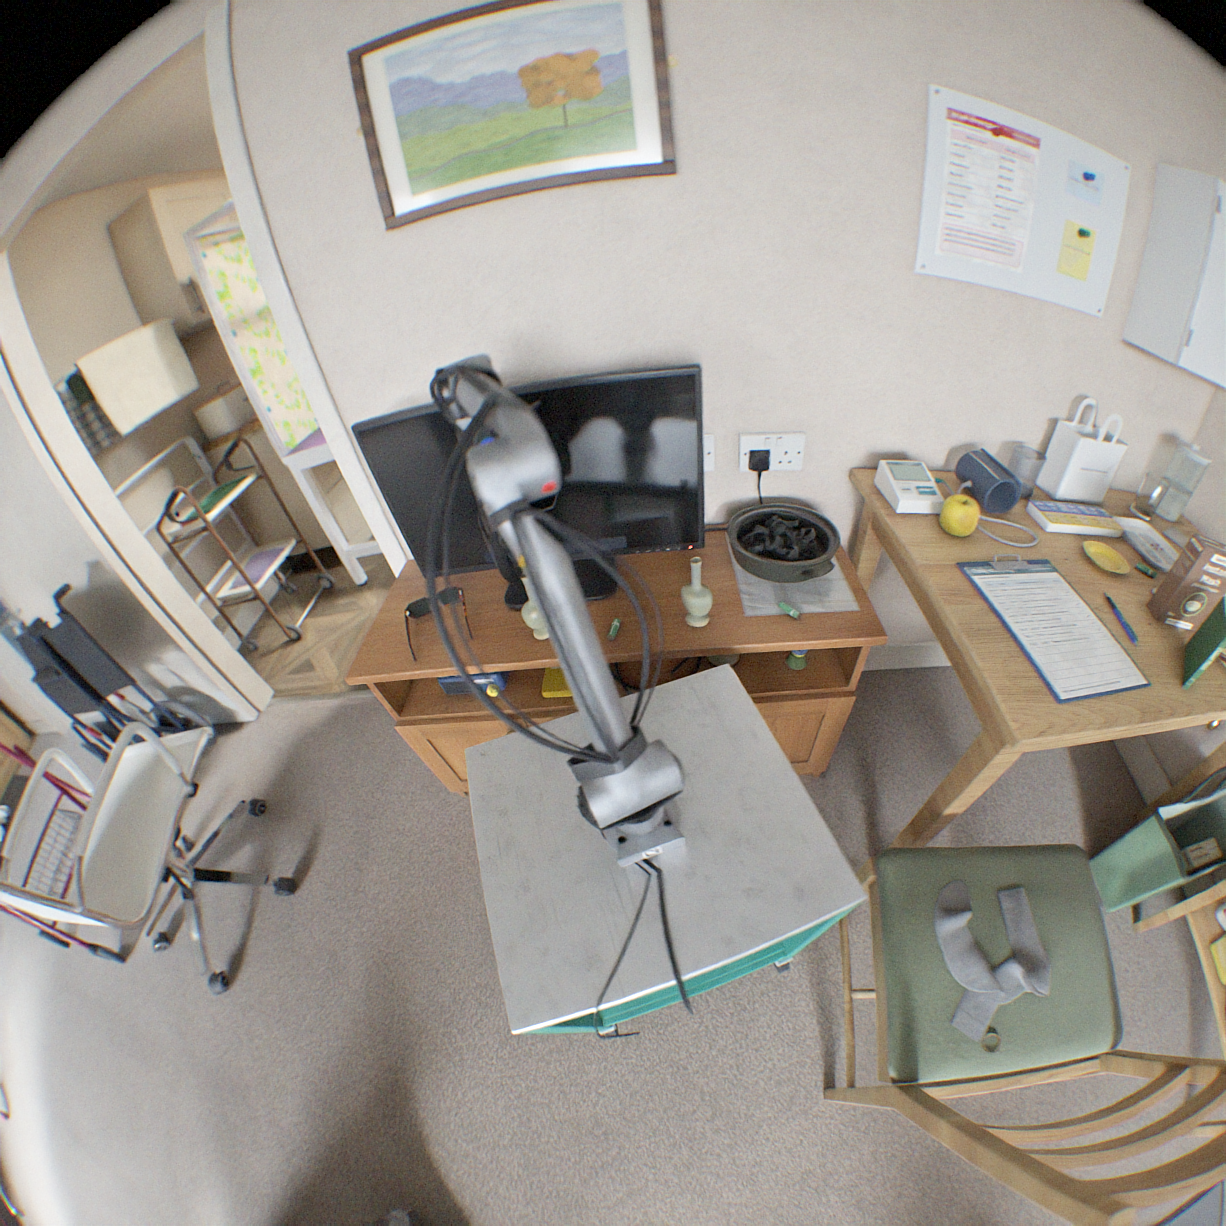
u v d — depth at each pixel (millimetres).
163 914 992
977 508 740
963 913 611
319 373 745
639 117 457
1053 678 562
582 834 604
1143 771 1125
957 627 644
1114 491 928
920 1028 542
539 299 709
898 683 1504
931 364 788
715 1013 960
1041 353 725
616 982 486
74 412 847
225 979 976
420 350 758
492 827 618
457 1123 815
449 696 1066
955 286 654
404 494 795
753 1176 726
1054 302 626
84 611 1072
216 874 1066
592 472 792
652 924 525
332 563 2346
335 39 231
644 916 532
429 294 675
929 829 834
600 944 514
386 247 590
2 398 430
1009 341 720
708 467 992
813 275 675
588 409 699
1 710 1585
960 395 833
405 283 650
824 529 956
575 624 439
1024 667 584
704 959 495
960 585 701
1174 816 847
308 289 615
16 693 1464
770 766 645
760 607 899
